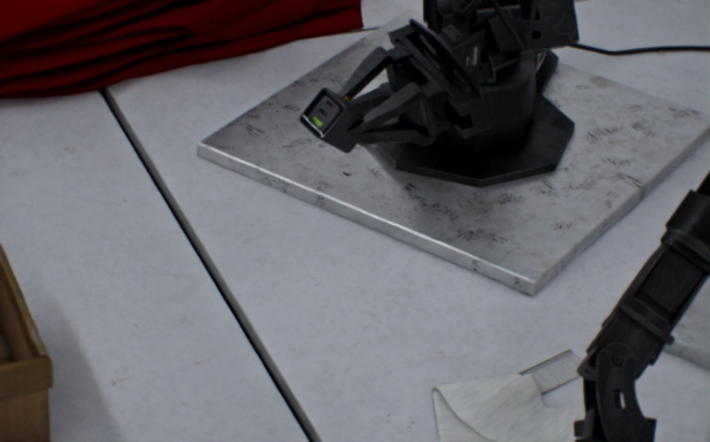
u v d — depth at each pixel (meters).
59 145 1.965
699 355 1.715
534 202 1.898
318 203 1.896
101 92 2.171
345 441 1.605
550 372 1.700
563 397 1.672
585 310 1.781
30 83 2.018
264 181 1.924
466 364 1.702
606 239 1.882
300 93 2.049
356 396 1.655
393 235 1.858
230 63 2.128
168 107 2.041
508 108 1.933
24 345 1.598
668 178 1.983
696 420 1.656
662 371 1.711
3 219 1.847
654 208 1.934
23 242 1.817
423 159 1.935
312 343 1.714
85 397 1.632
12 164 1.929
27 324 1.568
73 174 1.921
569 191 1.919
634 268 1.843
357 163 1.939
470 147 1.941
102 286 1.766
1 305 1.674
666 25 2.267
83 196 1.889
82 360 1.674
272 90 2.084
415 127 1.738
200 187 1.915
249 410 1.631
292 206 1.897
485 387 1.656
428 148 1.953
